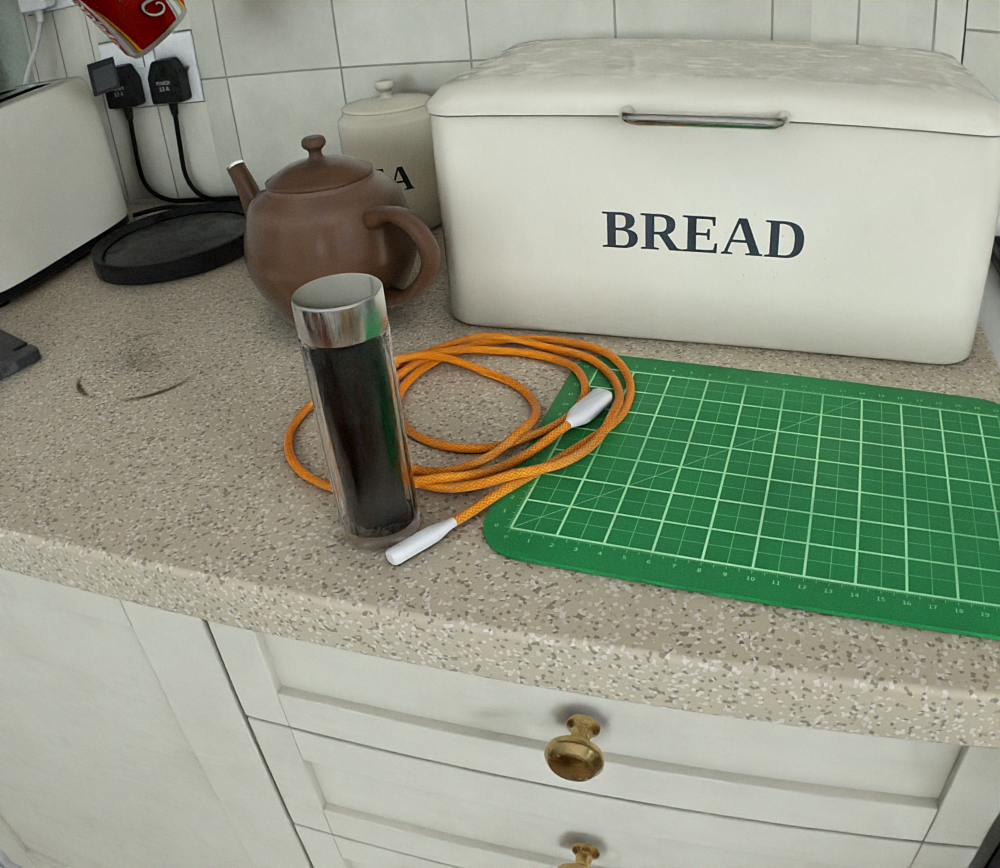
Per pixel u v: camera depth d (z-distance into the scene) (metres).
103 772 0.762
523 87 0.566
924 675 0.351
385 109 0.793
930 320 0.553
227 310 0.740
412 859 0.644
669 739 0.482
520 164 0.583
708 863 0.546
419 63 0.874
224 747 0.630
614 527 0.451
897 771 0.445
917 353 0.569
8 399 0.637
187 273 0.813
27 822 0.951
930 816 0.448
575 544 0.442
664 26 0.784
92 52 0.970
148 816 0.789
